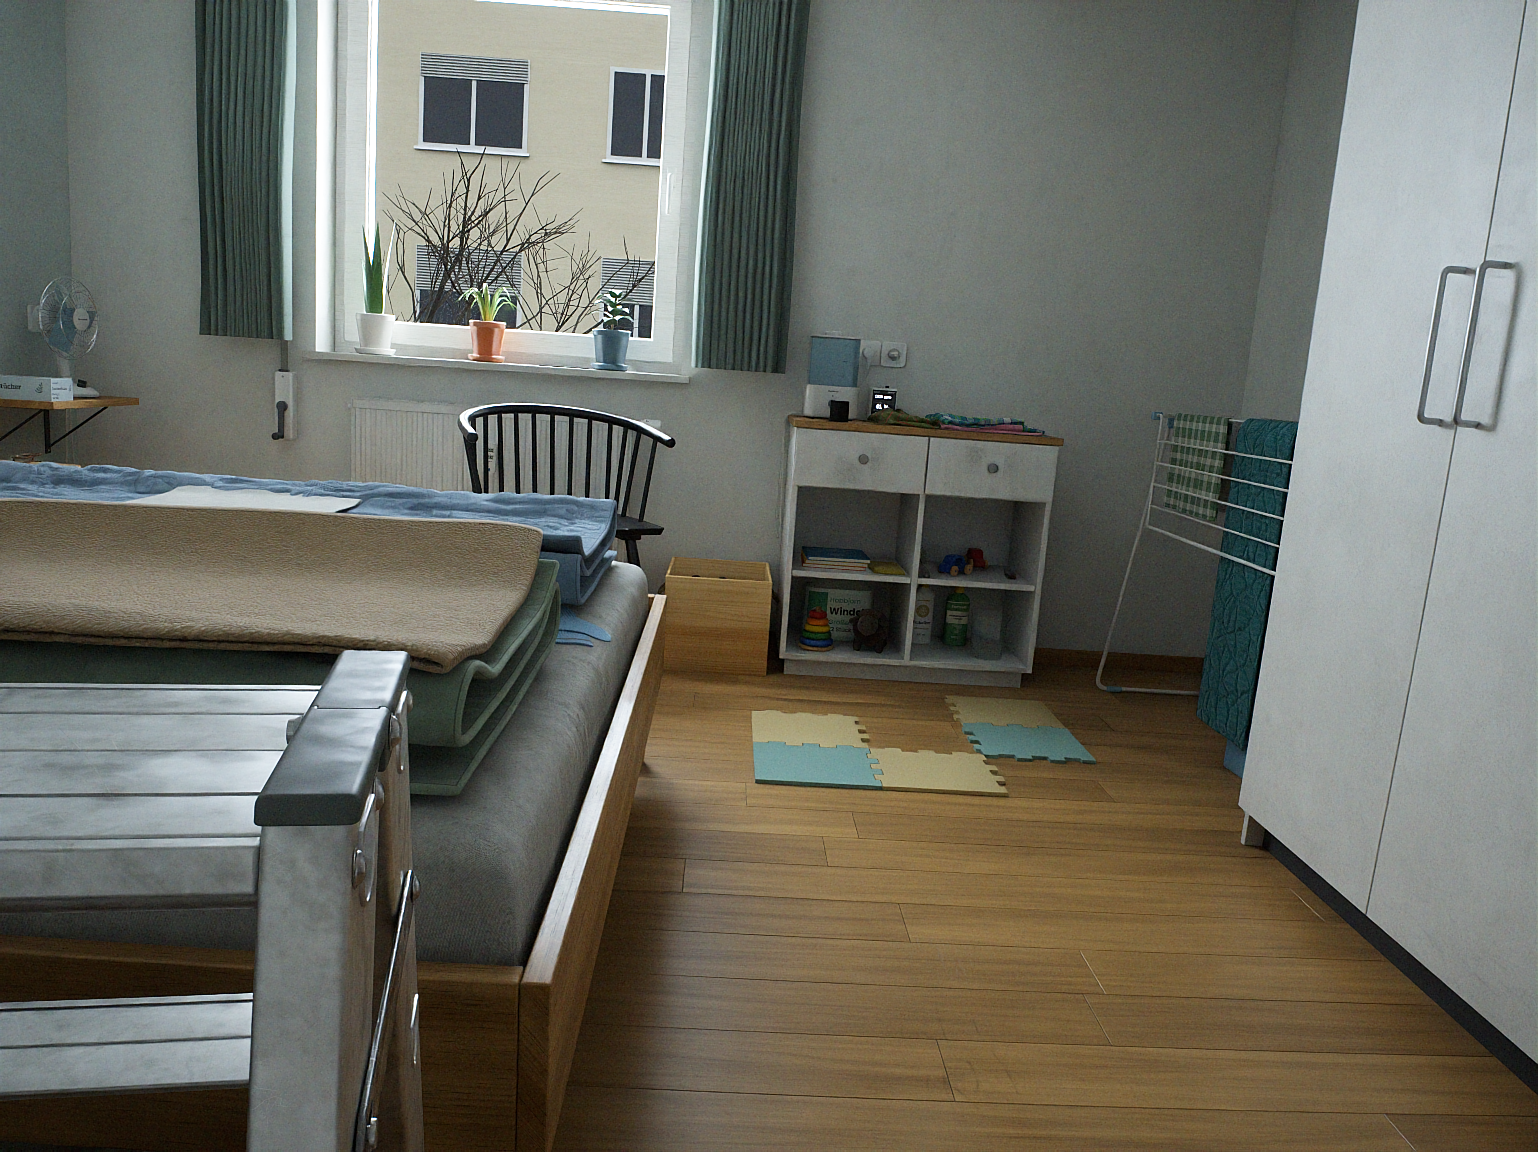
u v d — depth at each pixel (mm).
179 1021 630
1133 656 3841
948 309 3610
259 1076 352
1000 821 2404
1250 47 3480
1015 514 3706
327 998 361
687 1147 1319
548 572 1569
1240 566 2733
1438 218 1785
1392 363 1894
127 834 371
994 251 3579
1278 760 2201
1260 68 3493
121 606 1057
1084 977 1775
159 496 2154
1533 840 1492
